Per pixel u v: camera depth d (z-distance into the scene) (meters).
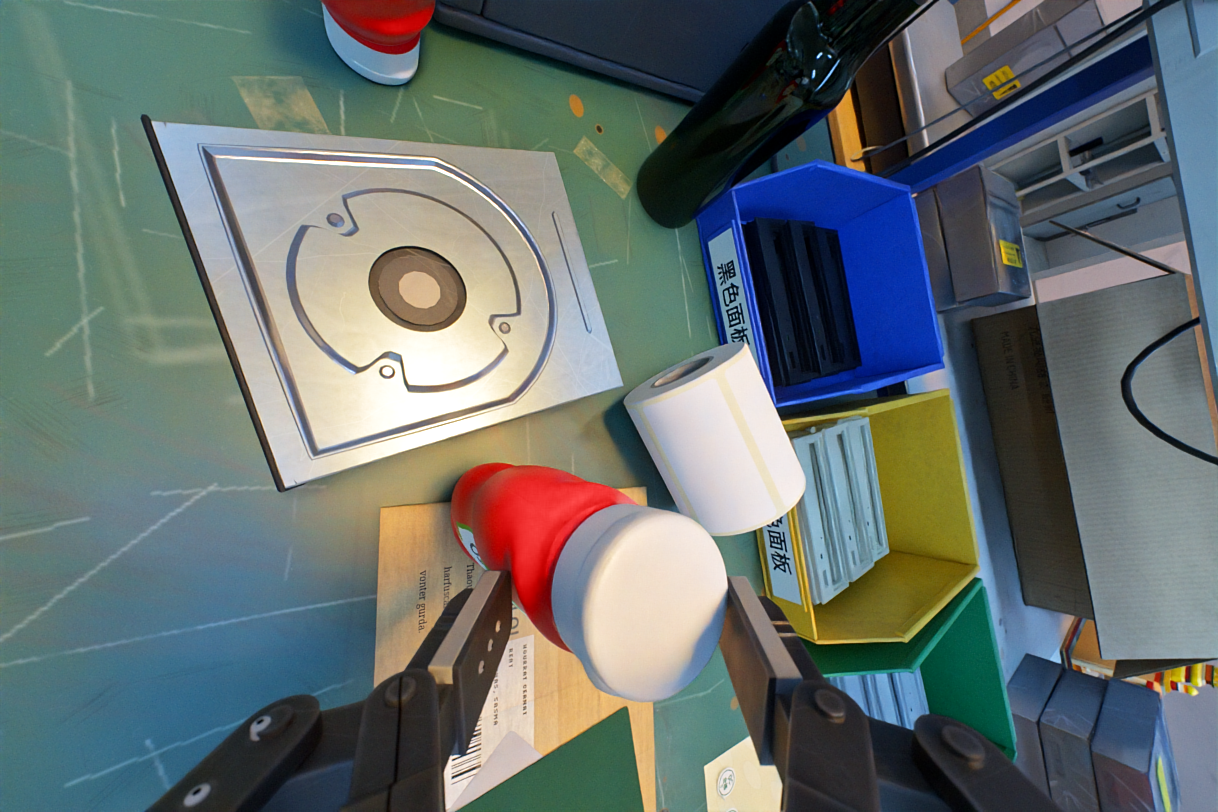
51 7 0.157
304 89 0.198
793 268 0.343
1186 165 0.284
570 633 0.090
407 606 0.197
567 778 0.228
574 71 0.286
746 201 0.325
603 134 0.294
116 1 0.166
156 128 0.140
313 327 0.158
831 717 0.066
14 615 0.138
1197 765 1.785
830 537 0.354
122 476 0.155
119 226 0.161
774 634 0.087
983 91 0.737
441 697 0.075
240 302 0.147
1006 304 0.804
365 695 0.188
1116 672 0.629
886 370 0.414
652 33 0.265
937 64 0.716
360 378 0.166
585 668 0.087
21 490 0.142
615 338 0.282
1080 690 0.590
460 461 0.220
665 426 0.225
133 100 0.166
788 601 0.316
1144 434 0.522
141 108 0.167
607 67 0.284
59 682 0.142
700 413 0.214
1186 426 0.511
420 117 0.226
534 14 0.236
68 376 0.150
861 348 0.430
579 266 0.225
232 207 0.150
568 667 0.237
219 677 0.163
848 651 0.319
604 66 0.283
